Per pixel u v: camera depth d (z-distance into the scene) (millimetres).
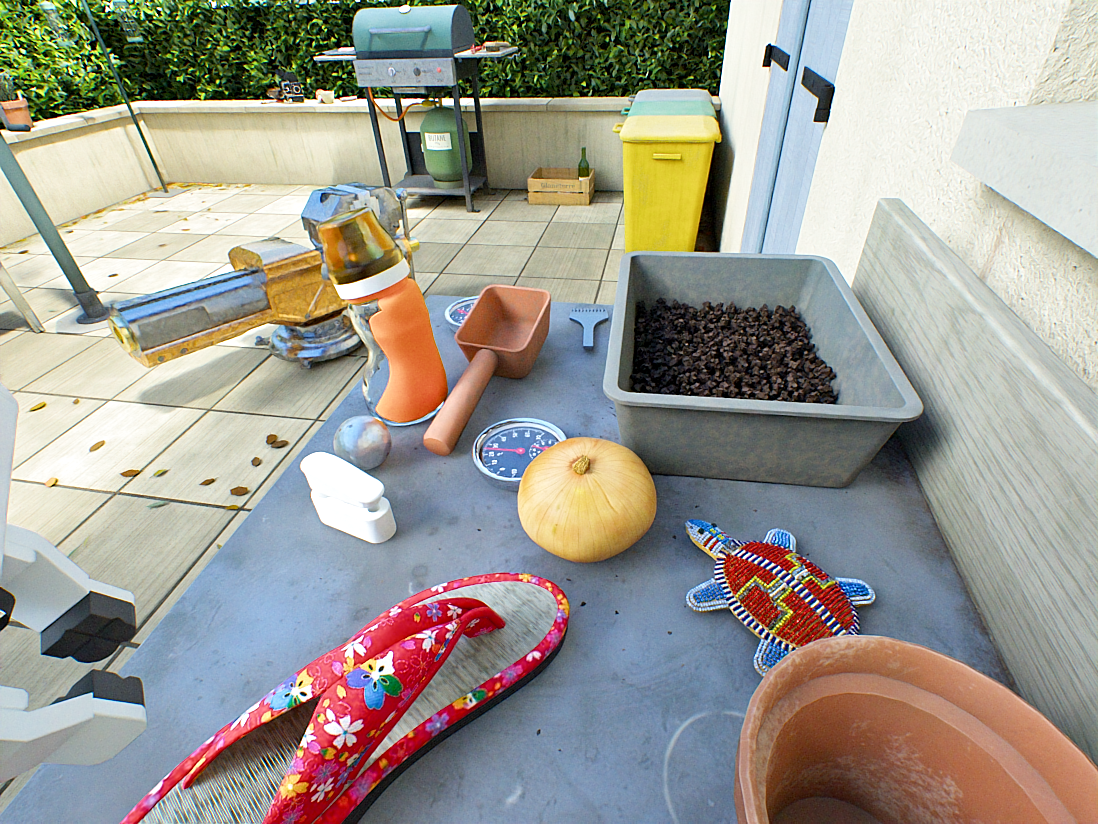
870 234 549
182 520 1540
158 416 1934
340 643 324
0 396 190
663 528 384
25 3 3855
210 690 304
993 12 520
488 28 3812
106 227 3622
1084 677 247
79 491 1647
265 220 3632
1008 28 494
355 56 3206
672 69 3837
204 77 4362
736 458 397
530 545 376
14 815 260
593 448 362
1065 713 256
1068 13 422
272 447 1765
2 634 1277
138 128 3942
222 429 1863
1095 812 171
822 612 305
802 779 240
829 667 214
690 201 2574
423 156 3869
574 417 487
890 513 388
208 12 4067
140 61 4450
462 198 3872
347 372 2120
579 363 557
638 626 326
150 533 1505
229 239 3363
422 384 464
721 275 560
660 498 407
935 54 630
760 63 1964
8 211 3404
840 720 224
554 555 369
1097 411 266
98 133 3897
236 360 2218
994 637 311
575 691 297
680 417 376
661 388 467
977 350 350
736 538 375
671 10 3587
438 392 481
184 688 306
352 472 368
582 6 3661
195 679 310
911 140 674
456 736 281
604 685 299
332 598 348
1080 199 329
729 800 255
